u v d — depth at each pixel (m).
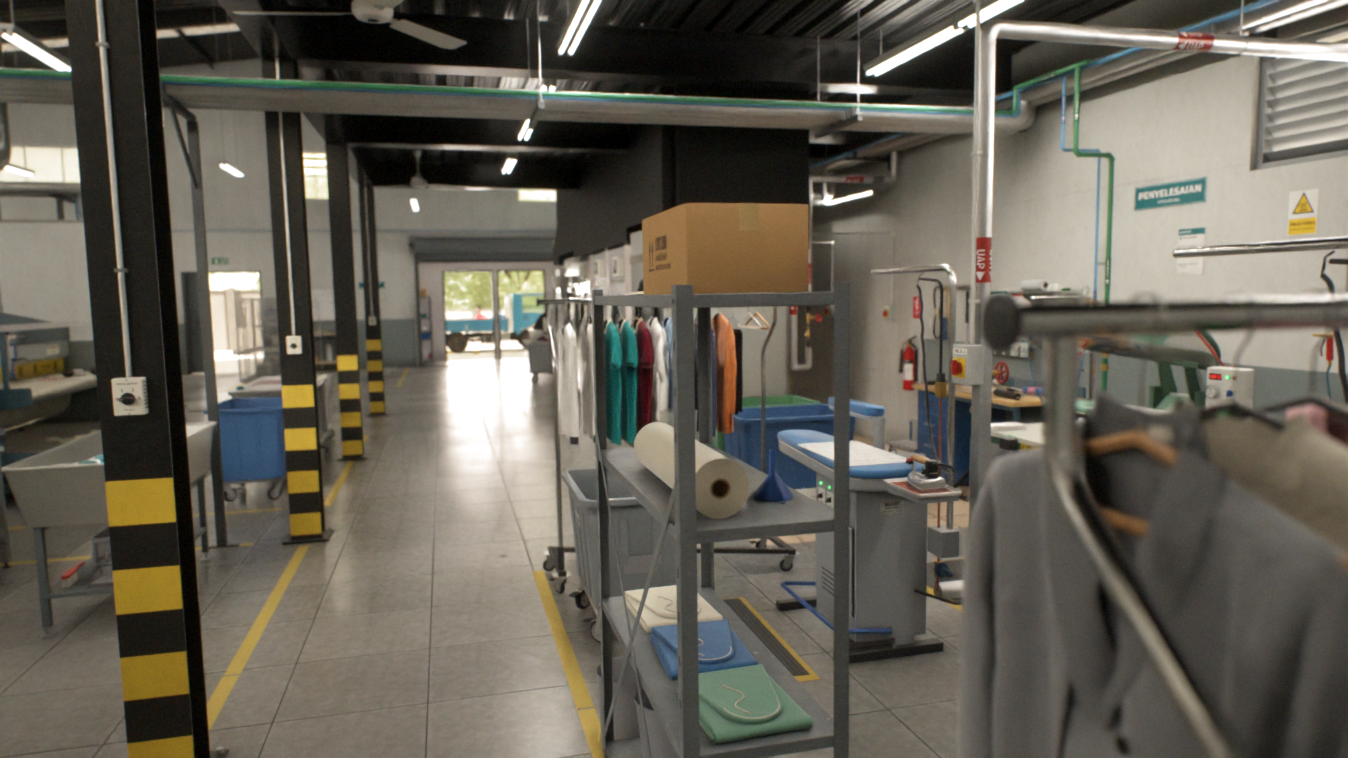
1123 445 0.856
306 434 6.149
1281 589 0.673
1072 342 0.794
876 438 4.596
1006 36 3.881
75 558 5.891
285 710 3.653
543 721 3.522
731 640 2.542
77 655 4.263
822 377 11.337
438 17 6.106
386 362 21.851
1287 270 5.041
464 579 5.316
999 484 1.006
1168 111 5.811
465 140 9.463
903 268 4.297
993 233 7.704
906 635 4.106
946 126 6.794
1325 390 4.852
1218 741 0.647
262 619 4.702
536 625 4.552
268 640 4.411
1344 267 4.692
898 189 9.263
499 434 10.927
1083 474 0.887
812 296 1.945
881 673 3.913
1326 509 0.764
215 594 5.119
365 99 5.580
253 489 7.965
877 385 9.898
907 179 9.077
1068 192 6.765
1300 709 0.657
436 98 5.672
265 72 5.870
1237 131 5.317
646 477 2.503
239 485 8.148
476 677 3.941
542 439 10.500
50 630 4.514
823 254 11.148
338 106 5.707
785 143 8.536
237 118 20.502
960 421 7.532
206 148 20.398
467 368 21.272
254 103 5.581
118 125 2.816
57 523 4.423
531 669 4.017
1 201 19.474
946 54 7.205
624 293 10.229
